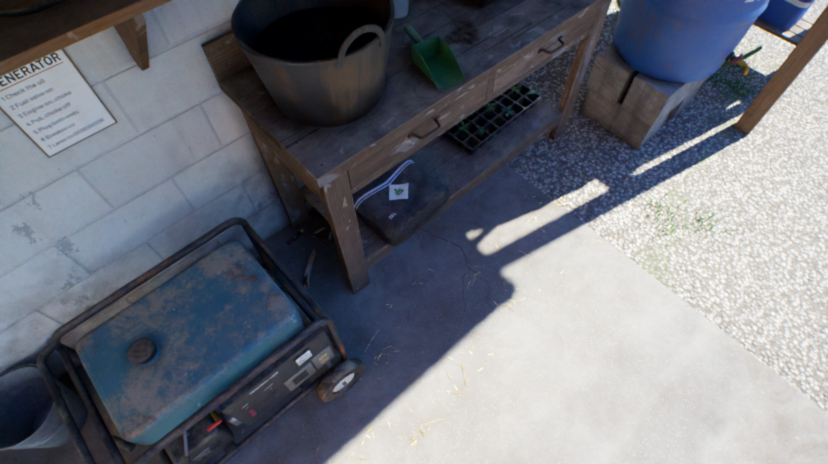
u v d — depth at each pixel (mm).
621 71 2170
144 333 1311
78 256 1480
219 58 1356
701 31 1850
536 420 1707
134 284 1391
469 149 2079
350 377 1696
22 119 1112
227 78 1410
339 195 1408
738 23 1816
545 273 2024
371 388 1766
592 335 1878
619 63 2179
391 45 1494
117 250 1573
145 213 1555
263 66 1106
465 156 2108
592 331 1887
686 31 1869
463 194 2067
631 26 2031
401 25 1550
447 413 1719
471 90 1536
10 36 767
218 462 1516
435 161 2091
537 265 2045
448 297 1964
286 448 1654
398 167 1916
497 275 2019
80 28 780
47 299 1501
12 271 1353
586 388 1767
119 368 1258
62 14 798
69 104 1166
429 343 1859
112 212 1464
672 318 1916
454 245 2097
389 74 1420
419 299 1958
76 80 1141
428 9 1598
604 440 1670
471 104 1597
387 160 1464
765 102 2296
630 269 2036
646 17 1938
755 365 1813
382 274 2019
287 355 1382
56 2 799
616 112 2360
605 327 1896
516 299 1960
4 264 1321
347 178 1379
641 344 1858
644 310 1935
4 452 1635
